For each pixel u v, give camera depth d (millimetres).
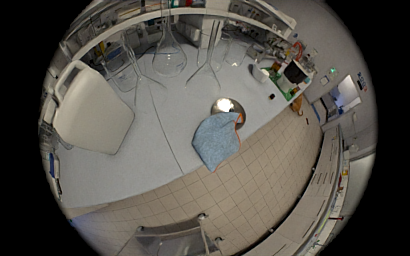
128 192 201
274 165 1239
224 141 294
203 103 361
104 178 188
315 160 1446
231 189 1041
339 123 1121
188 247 473
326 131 1677
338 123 1175
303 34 1076
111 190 181
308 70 1396
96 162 196
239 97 403
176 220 780
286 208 963
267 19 541
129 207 693
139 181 227
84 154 180
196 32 397
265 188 1090
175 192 931
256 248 495
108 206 560
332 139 1184
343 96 1481
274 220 869
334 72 809
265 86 476
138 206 742
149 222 679
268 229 793
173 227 725
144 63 413
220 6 250
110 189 181
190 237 551
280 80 479
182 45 508
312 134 1720
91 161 187
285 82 441
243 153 1235
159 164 262
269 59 670
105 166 207
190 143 302
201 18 316
